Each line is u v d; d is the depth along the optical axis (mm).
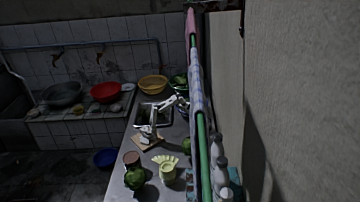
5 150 2665
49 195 2145
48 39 2606
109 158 2462
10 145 2615
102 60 2727
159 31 2532
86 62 2744
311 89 319
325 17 276
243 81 732
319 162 308
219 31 1245
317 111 306
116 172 1326
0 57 2732
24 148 2635
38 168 2428
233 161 1020
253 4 577
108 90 2744
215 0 670
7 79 2740
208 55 2079
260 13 525
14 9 2442
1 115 2550
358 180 237
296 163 379
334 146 272
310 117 326
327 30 274
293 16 361
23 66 2787
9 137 2551
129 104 2508
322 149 299
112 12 2439
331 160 280
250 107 661
